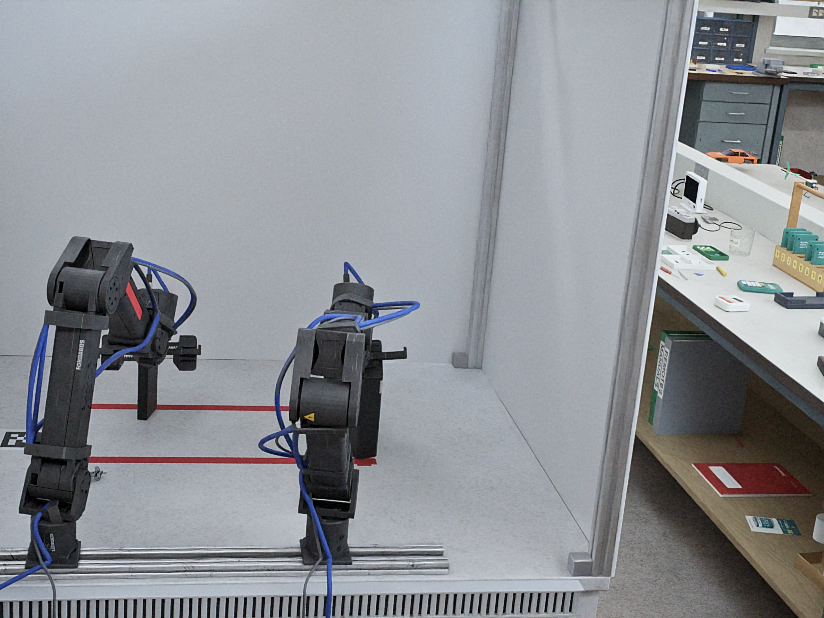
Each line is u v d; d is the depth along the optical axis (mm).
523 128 2473
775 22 8113
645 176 1749
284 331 2682
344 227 2633
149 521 1980
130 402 2419
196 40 2469
